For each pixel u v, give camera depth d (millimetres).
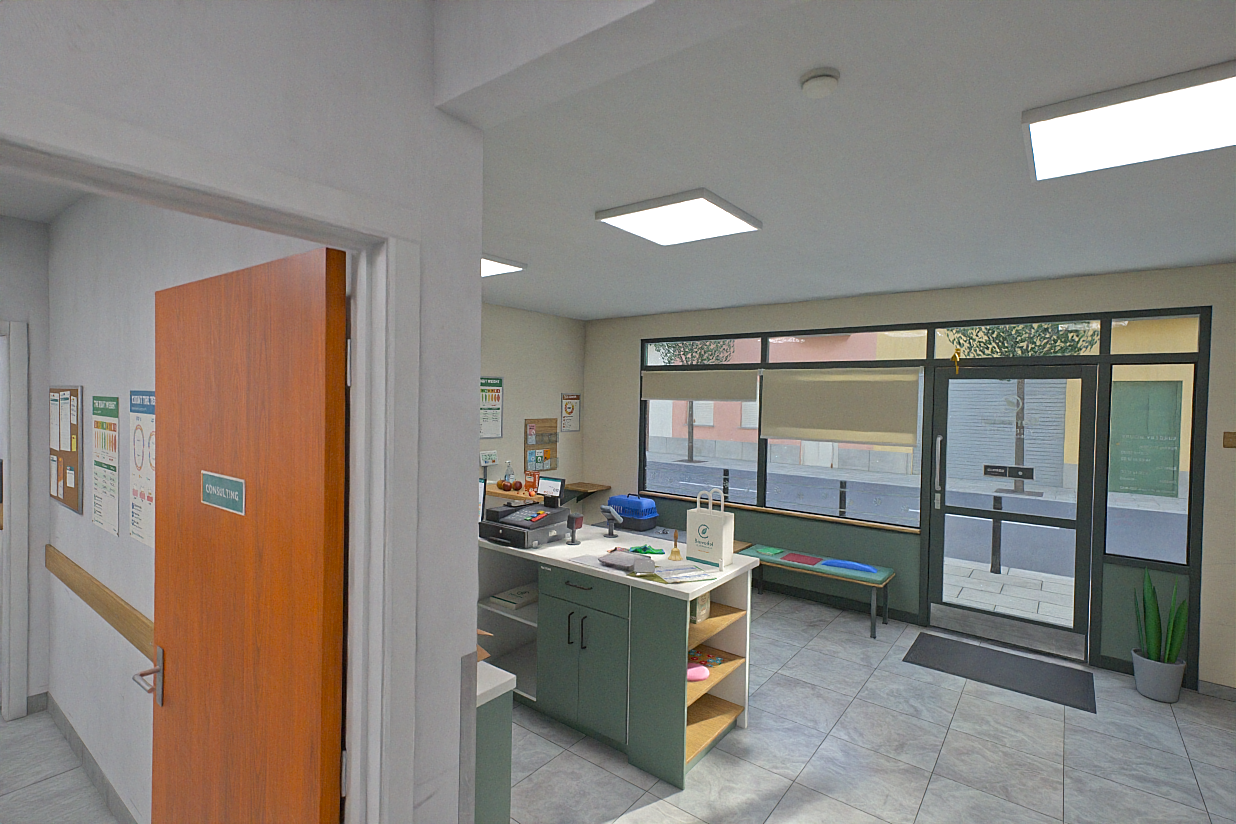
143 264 2260
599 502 6749
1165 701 3619
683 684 2696
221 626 1408
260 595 1283
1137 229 2995
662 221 2848
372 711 1106
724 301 5346
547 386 6394
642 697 2838
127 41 777
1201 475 3769
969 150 2087
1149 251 3414
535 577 4034
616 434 6590
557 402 6527
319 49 969
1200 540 3775
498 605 3569
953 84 1660
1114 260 3632
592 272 4208
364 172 1034
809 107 1797
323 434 1119
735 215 2730
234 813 1364
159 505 1658
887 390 4822
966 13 1361
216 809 1425
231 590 1373
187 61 828
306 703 1163
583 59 972
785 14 1370
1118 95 1674
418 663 1150
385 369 1075
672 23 875
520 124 1941
